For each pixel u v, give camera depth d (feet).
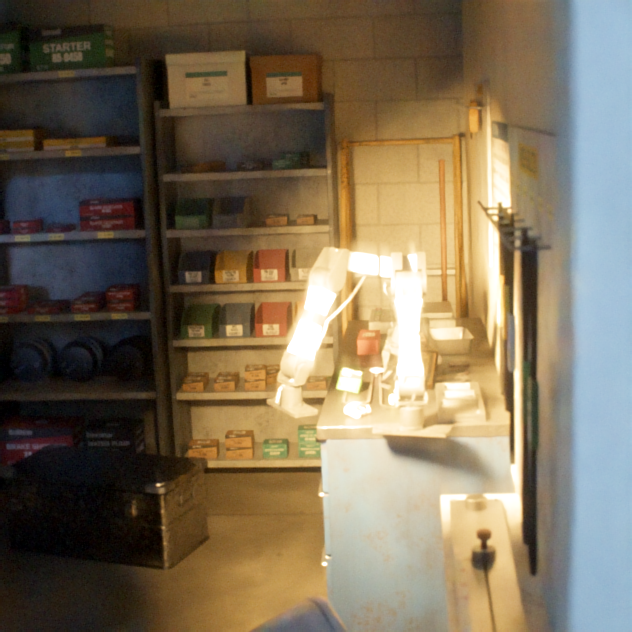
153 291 17.287
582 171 2.824
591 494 2.981
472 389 10.748
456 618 7.215
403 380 9.570
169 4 17.907
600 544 3.006
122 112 18.264
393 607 10.216
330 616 7.188
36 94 18.315
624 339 2.896
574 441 2.960
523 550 8.271
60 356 18.378
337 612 10.268
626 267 2.861
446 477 9.943
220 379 18.047
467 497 9.079
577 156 2.818
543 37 6.958
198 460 15.679
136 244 18.662
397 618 10.234
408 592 10.177
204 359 18.943
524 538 7.092
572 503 3.020
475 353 12.570
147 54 18.084
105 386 18.079
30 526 15.549
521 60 8.416
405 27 17.694
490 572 7.812
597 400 2.932
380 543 10.107
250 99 17.655
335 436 9.940
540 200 6.790
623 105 2.784
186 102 17.168
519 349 8.490
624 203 2.830
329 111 16.987
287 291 18.615
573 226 2.896
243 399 19.022
